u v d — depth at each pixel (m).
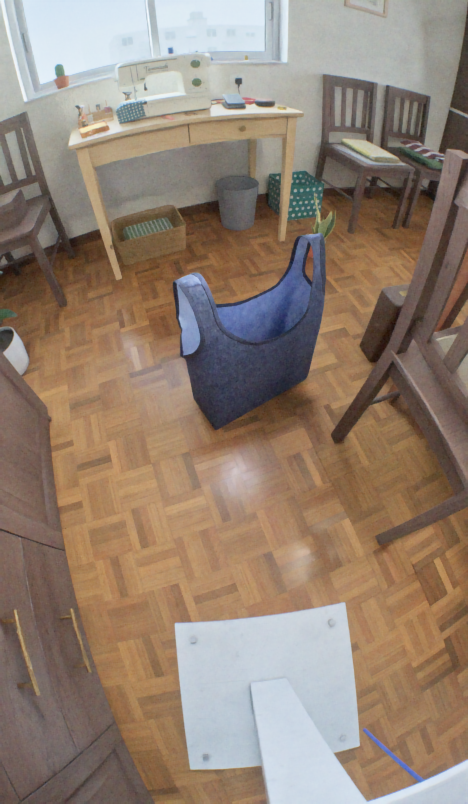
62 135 1.211
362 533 0.919
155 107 1.014
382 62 1.171
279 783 0.224
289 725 0.402
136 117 1.018
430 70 1.191
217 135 1.104
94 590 0.856
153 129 1.006
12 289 1.628
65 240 1.599
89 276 1.613
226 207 1.654
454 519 0.908
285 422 1.128
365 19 0.901
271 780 0.233
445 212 0.381
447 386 0.534
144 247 1.577
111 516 0.978
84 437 1.124
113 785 0.387
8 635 0.438
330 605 0.807
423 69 1.191
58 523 0.884
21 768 0.238
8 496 0.667
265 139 1.586
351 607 0.806
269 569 0.883
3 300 1.582
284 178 1.367
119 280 1.573
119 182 1.567
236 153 1.627
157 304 1.458
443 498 0.950
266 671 0.717
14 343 1.175
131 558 0.909
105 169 1.470
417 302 0.549
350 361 1.254
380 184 2.043
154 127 0.981
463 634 0.704
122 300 1.488
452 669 0.649
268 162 1.729
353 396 1.171
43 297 1.554
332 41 1.052
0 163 1.180
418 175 1.502
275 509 0.976
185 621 0.812
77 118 1.165
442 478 0.987
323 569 0.873
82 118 0.989
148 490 1.021
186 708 0.662
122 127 0.991
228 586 0.863
